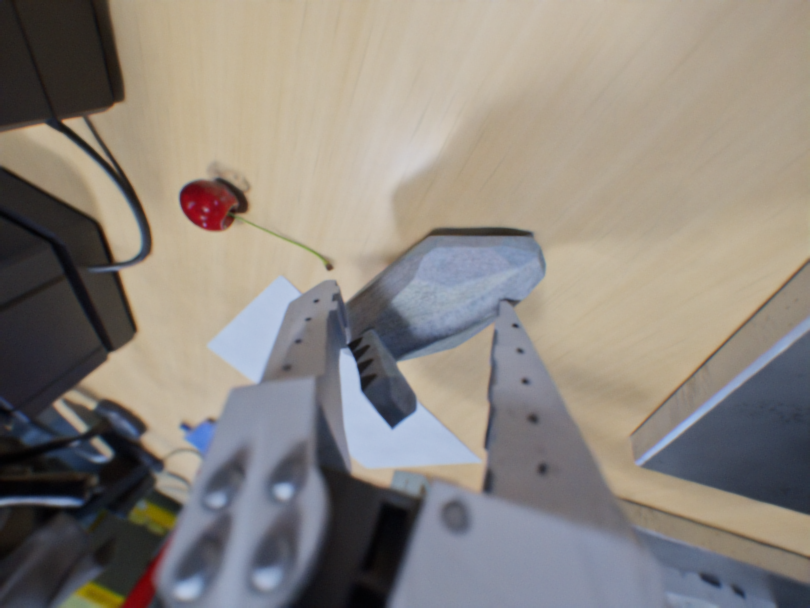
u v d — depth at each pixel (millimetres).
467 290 100
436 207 128
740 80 80
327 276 174
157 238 202
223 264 197
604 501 51
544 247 124
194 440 487
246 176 149
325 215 149
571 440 59
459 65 97
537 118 99
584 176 105
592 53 86
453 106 104
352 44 102
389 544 52
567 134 99
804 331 97
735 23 75
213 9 109
